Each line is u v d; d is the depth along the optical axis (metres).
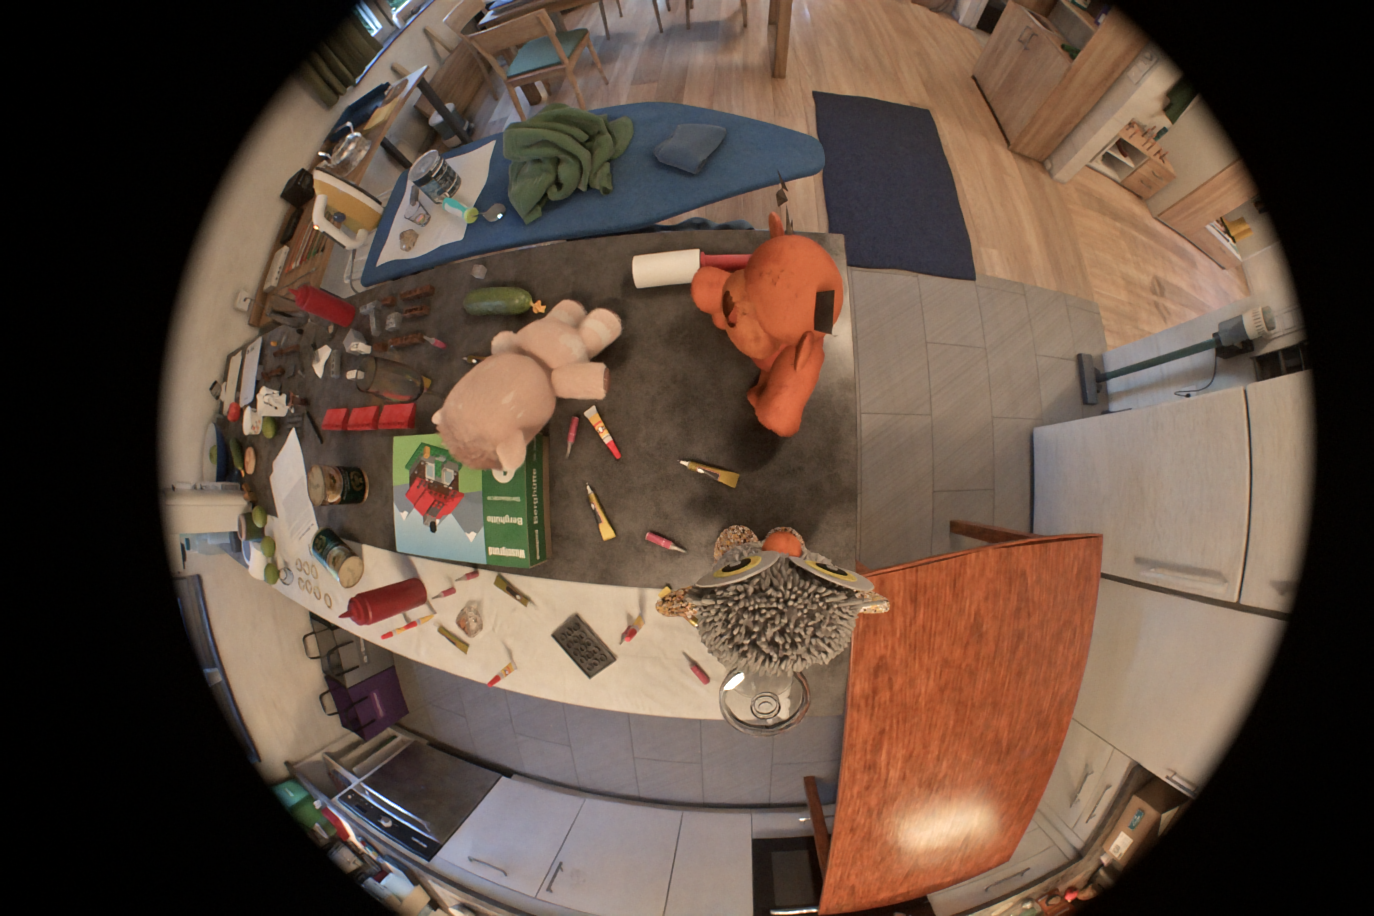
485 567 0.577
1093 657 0.946
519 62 1.191
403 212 0.661
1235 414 0.438
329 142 0.845
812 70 1.650
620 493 0.584
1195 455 0.592
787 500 0.580
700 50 1.677
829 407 0.589
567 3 0.987
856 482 0.581
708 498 0.582
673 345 0.599
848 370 0.593
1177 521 0.647
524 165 0.586
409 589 0.529
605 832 1.065
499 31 0.850
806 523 0.577
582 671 0.551
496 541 0.499
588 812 1.173
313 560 0.578
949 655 0.697
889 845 0.650
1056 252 1.547
